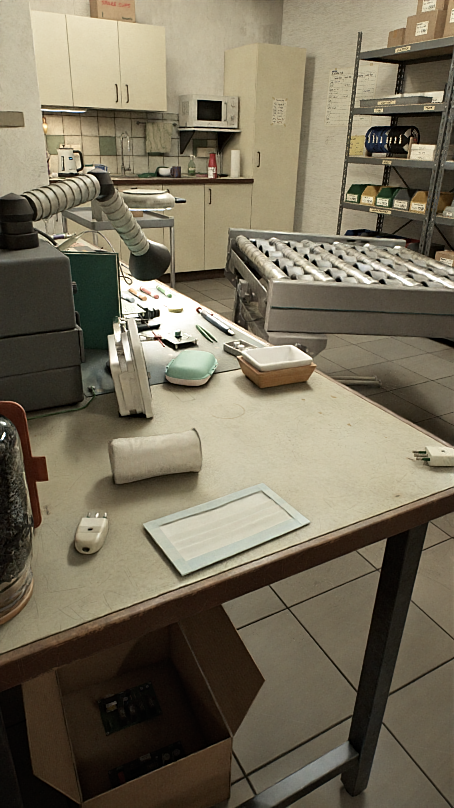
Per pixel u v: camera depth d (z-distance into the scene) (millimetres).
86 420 876
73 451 789
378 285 1809
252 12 4966
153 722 1226
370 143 3961
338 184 4878
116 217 1094
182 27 4736
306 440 834
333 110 4753
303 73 4805
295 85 4813
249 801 951
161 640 1341
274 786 974
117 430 849
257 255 2128
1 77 2703
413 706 1282
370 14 4208
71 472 739
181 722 1227
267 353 1061
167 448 708
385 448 818
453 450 781
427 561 1732
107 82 4334
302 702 1284
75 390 906
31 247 867
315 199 5194
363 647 1429
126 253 4681
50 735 943
